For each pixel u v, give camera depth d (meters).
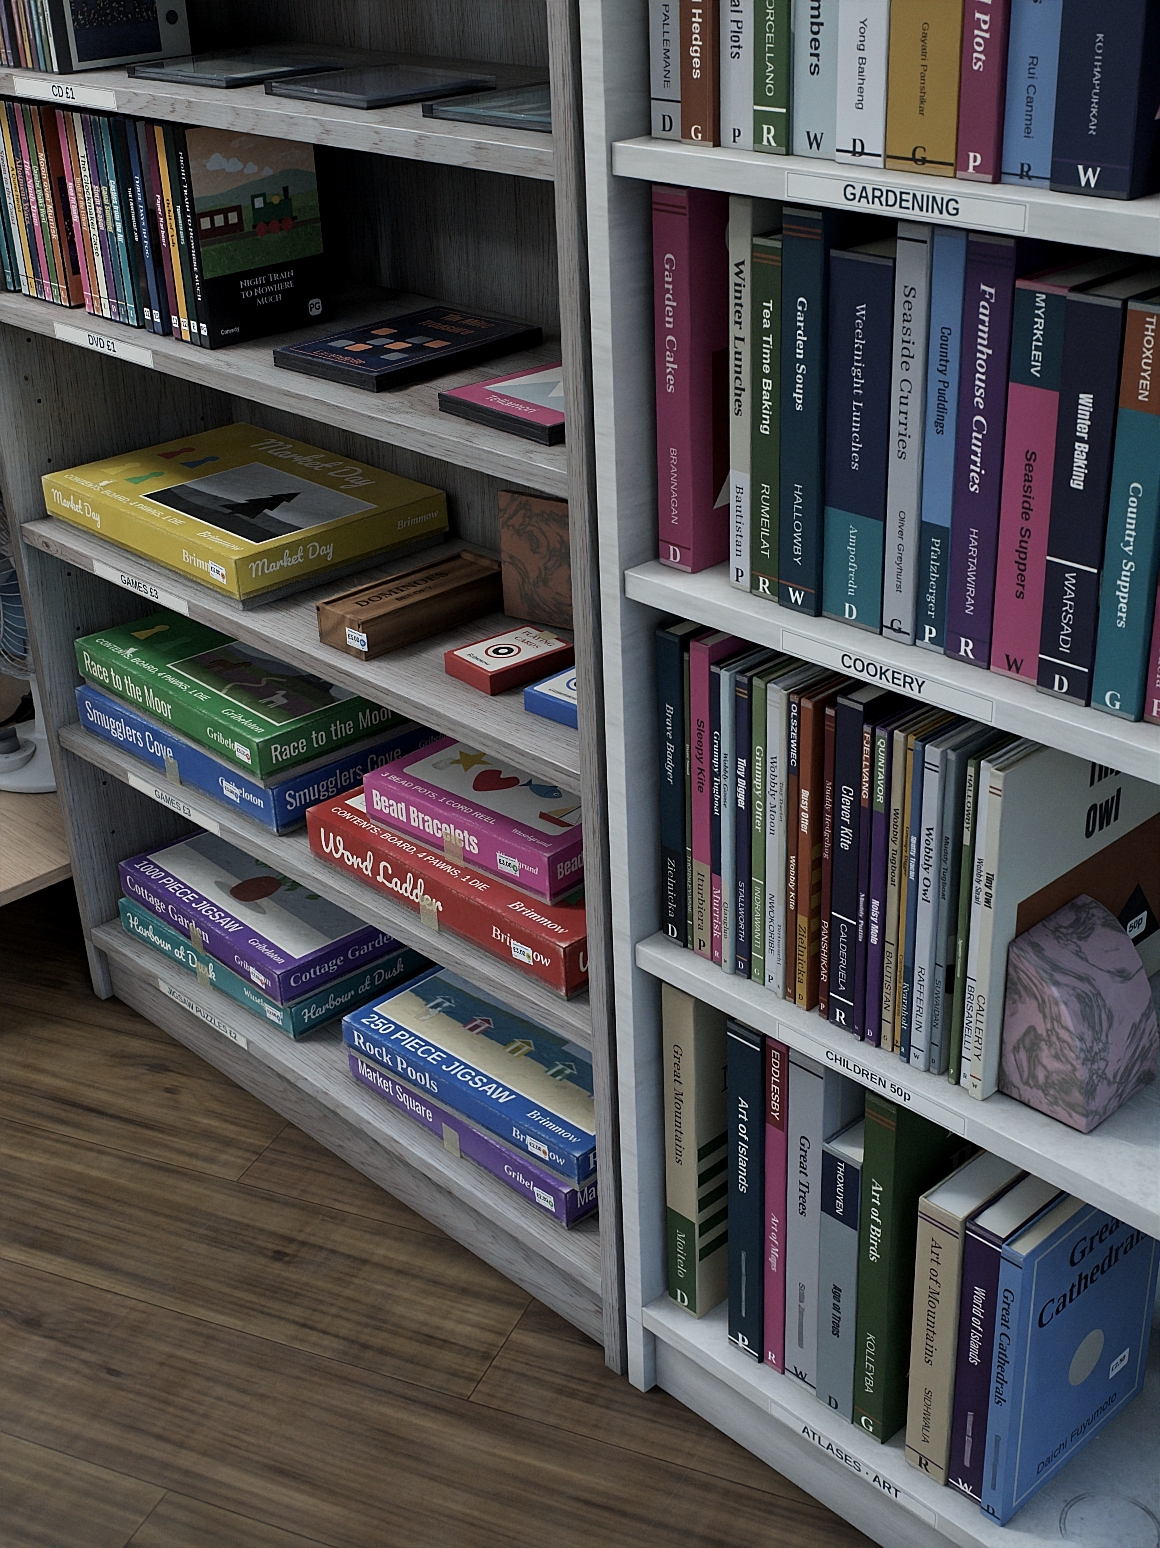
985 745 1.242
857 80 1.100
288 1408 1.716
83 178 1.756
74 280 1.851
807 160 1.143
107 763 2.081
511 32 1.648
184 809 1.984
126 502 1.918
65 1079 2.169
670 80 1.206
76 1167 2.029
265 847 1.887
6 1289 1.867
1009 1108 1.301
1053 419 1.088
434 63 1.680
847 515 1.224
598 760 1.451
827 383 1.199
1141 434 1.046
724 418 1.319
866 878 1.313
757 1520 1.587
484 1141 1.815
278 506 1.891
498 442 1.435
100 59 1.723
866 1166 1.418
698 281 1.259
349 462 2.006
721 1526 1.583
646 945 1.499
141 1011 2.274
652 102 1.223
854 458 1.204
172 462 2.028
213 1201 1.972
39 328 1.855
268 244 1.708
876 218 1.185
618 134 1.228
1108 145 1.001
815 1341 1.545
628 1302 1.682
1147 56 0.974
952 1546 1.491
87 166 1.744
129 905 2.219
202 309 1.688
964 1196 1.391
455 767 1.792
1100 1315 1.454
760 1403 1.588
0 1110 2.122
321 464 2.003
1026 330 1.080
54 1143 2.067
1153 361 1.025
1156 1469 1.492
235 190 1.668
